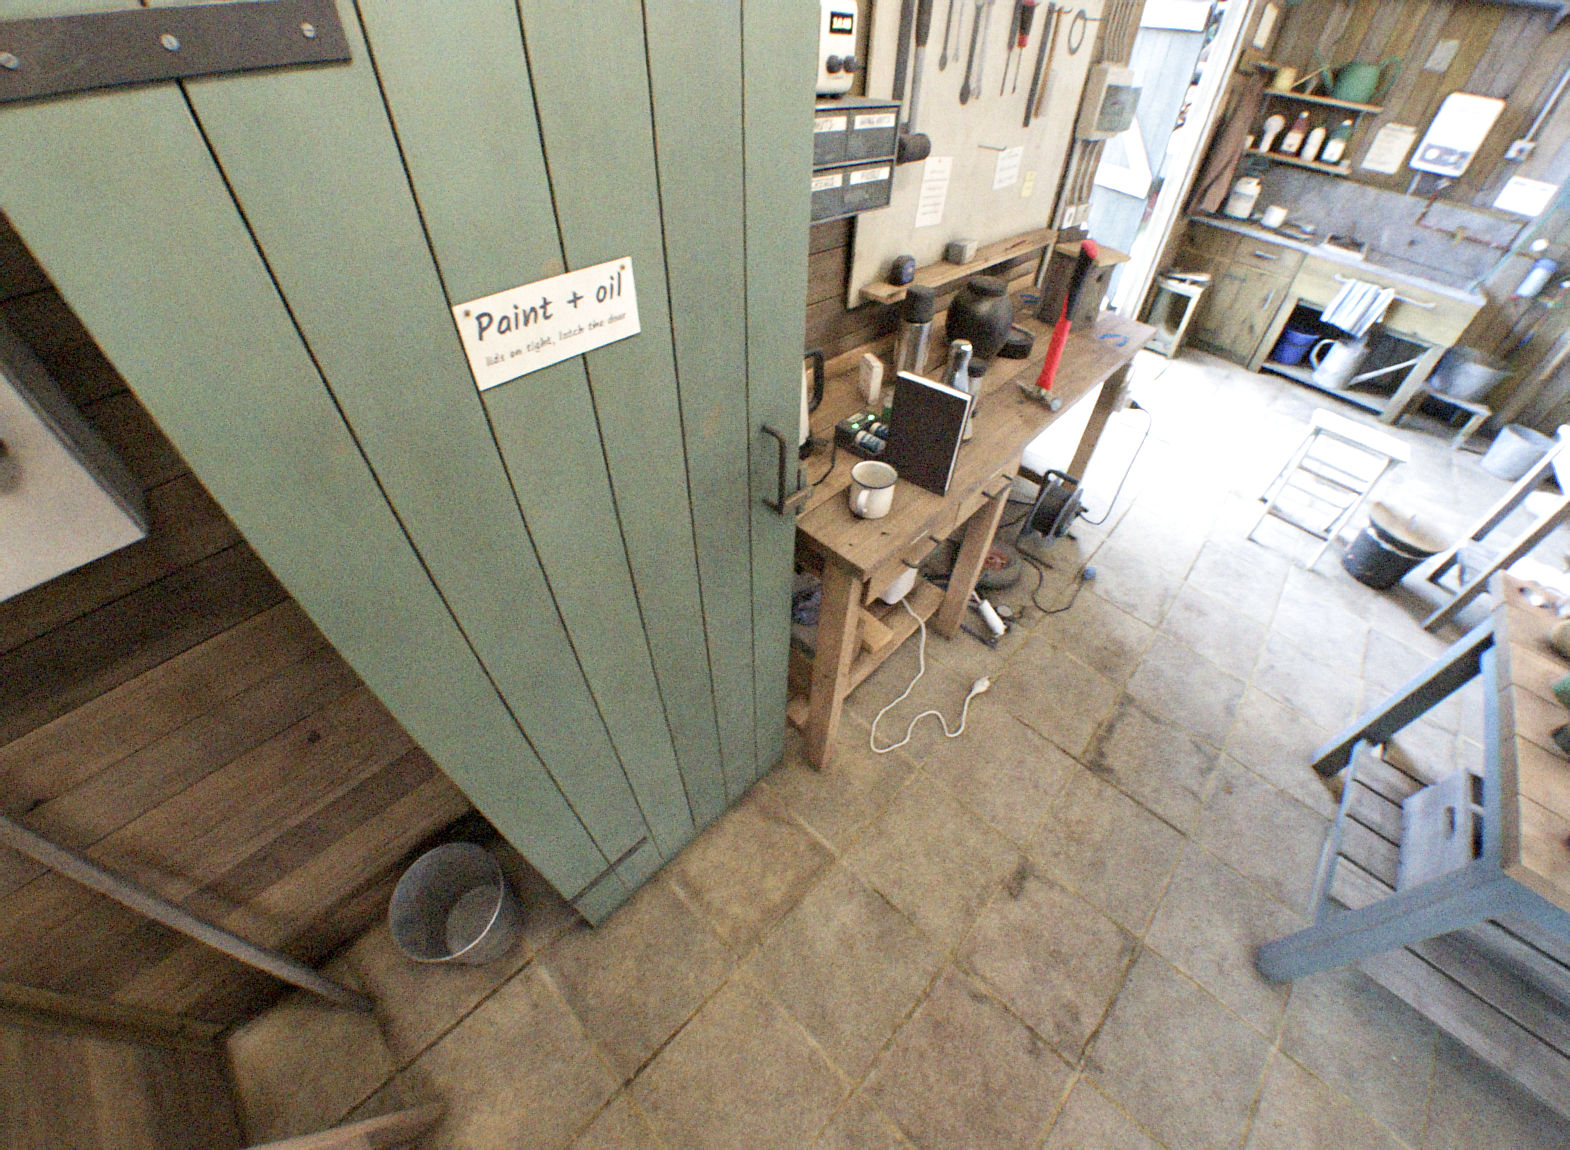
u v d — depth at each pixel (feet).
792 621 5.169
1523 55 7.948
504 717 2.330
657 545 2.506
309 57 0.959
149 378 1.029
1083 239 5.758
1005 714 5.888
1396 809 4.304
